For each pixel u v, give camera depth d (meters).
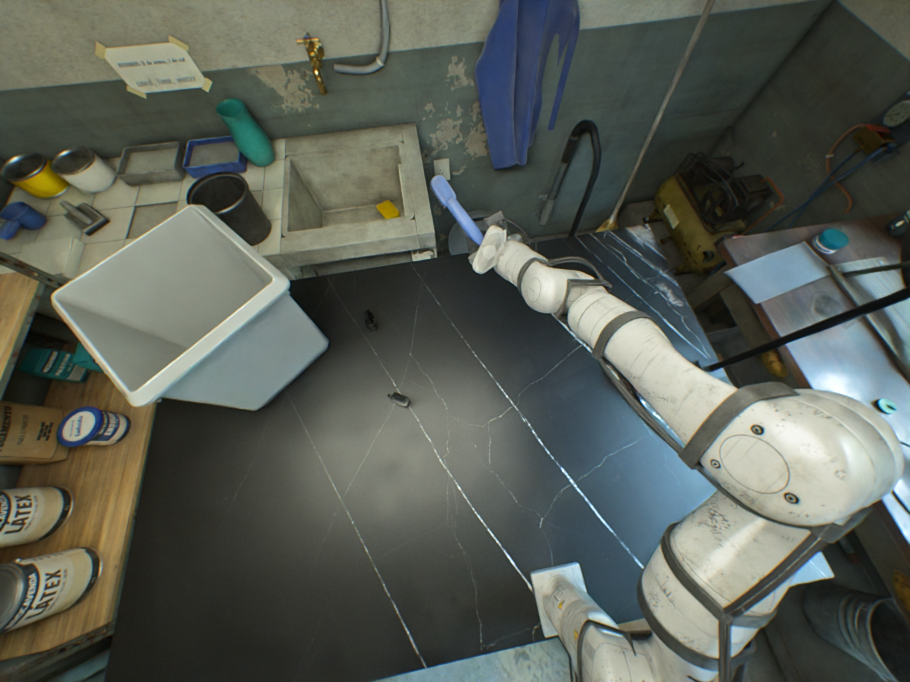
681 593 0.314
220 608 0.712
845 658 1.160
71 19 0.901
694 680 0.340
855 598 1.085
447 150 1.445
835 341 0.899
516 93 1.238
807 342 0.899
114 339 0.625
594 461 0.818
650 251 1.064
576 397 0.881
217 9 0.926
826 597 1.154
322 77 1.113
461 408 0.873
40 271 0.909
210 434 0.855
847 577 1.250
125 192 1.174
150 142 1.214
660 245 1.835
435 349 0.940
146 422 1.151
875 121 1.105
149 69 1.021
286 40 1.011
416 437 0.845
